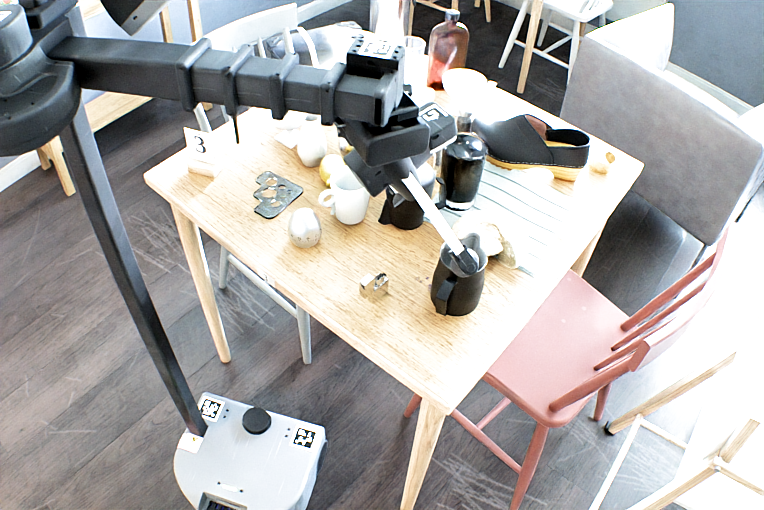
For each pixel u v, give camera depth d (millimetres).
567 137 1227
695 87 2082
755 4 2449
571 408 1190
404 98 607
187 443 1397
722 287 2024
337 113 551
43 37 558
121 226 889
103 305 1859
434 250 1090
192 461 1366
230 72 532
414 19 3292
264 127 1319
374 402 1686
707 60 2839
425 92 1292
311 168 1228
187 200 1152
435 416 998
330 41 2377
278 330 1838
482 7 3470
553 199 1197
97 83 584
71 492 1415
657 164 1770
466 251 777
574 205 1189
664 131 1690
